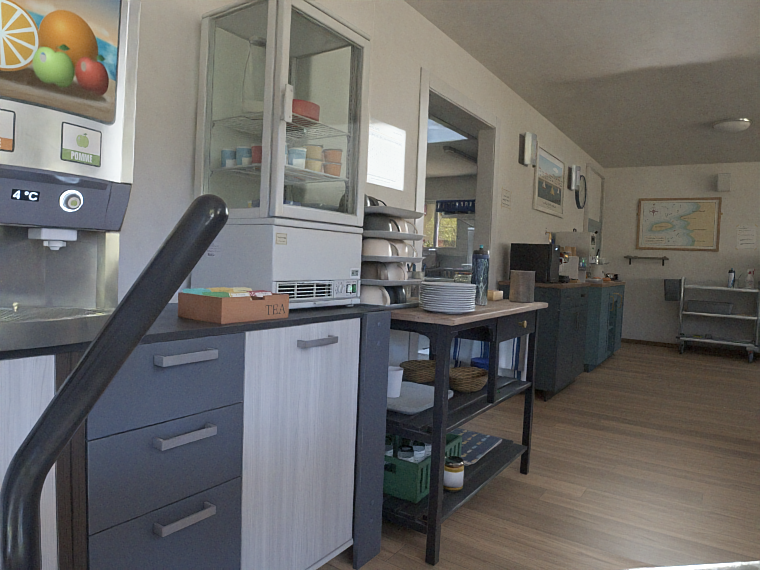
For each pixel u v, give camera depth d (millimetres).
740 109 4269
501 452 2447
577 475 2535
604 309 5139
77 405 386
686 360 5888
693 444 3025
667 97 4103
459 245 8577
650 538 1940
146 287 385
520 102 4328
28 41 825
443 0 2750
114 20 965
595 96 4196
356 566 1690
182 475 1139
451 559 1774
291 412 1423
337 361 1579
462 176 8526
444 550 1830
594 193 6834
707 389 4462
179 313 1340
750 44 3020
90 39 917
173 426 1114
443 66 3177
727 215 6428
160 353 1079
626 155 6349
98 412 974
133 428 1036
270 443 1362
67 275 1070
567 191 5701
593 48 3258
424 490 1914
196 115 1751
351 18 2149
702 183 6582
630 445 2988
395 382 2057
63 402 384
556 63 3547
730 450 2930
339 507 1630
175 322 1237
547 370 3875
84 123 921
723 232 6456
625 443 3020
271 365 1350
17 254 1024
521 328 2324
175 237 386
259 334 1309
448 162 7416
